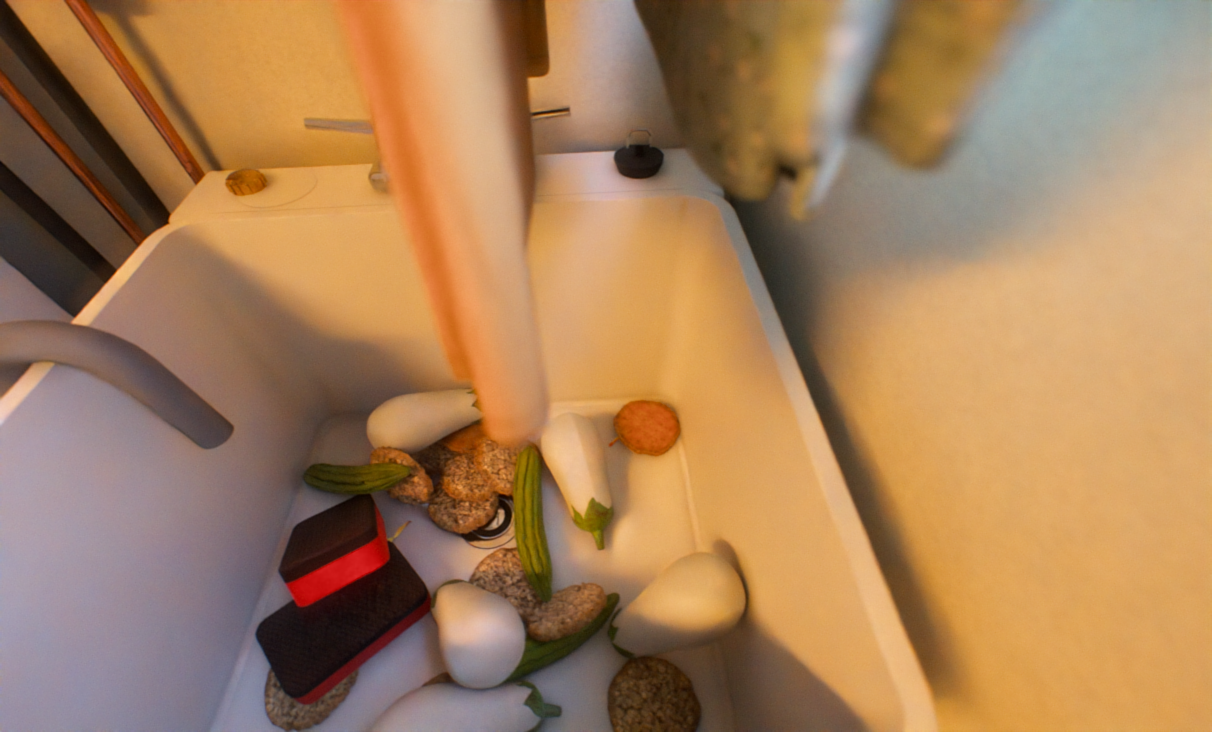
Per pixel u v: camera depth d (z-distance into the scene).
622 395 0.761
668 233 0.568
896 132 0.110
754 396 0.435
